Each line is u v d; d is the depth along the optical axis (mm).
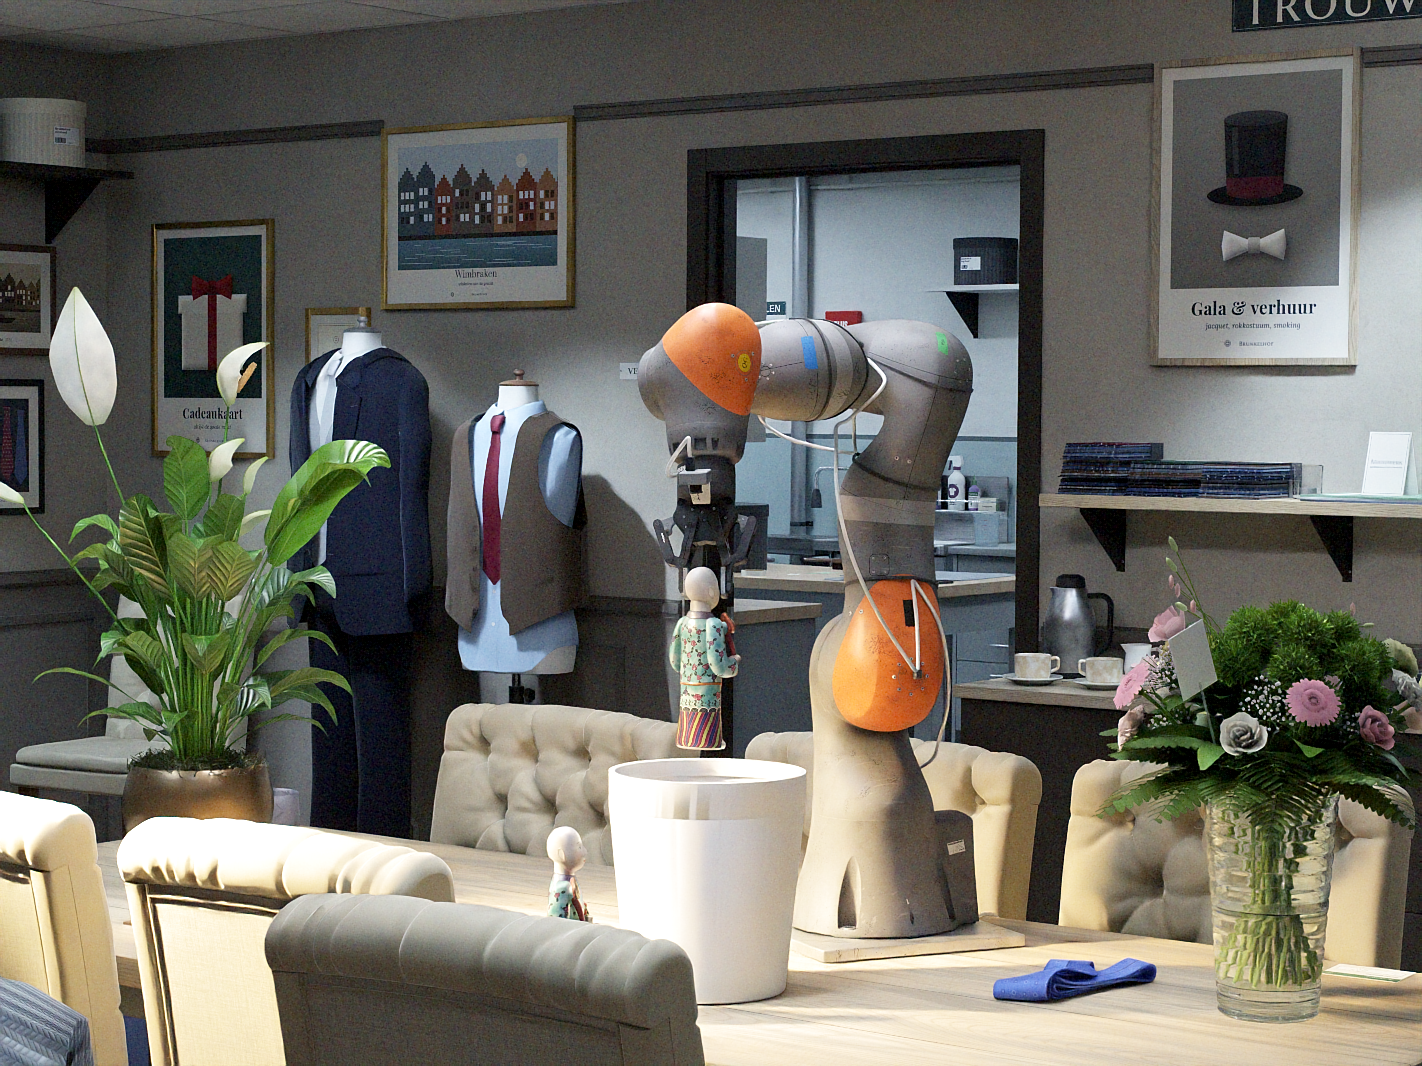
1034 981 3593
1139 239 7043
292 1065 3091
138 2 8062
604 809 4784
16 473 9014
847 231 13009
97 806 9349
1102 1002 3603
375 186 8576
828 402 3815
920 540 3970
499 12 8222
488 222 8301
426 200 8443
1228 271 6892
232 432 8967
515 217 8239
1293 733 3620
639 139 7968
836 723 4026
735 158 7757
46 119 8746
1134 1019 3505
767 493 13326
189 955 3602
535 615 7714
